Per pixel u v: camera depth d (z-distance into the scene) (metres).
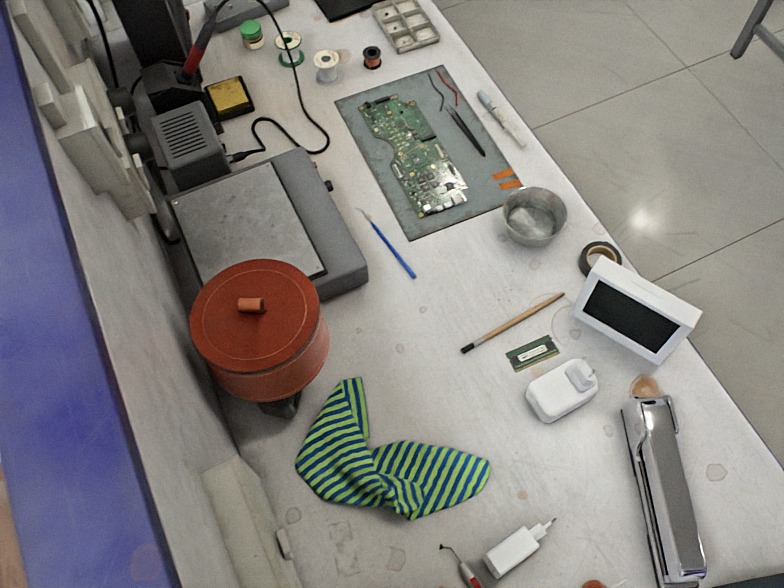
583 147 1.999
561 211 0.947
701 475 0.805
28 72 0.549
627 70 2.141
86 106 0.563
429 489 0.801
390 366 0.878
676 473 0.746
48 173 0.472
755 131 2.017
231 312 0.748
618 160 1.974
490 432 0.835
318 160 1.037
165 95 0.993
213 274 0.871
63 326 0.414
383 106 1.078
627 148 1.994
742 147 1.990
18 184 0.466
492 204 0.989
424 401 0.855
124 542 0.354
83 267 0.457
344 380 0.860
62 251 0.439
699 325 1.725
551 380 0.831
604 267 0.802
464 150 1.036
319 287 0.874
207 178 0.990
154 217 0.985
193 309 0.755
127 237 0.701
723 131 2.019
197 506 0.480
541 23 2.247
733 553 0.763
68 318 0.417
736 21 2.239
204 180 0.991
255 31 1.121
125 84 1.120
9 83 0.511
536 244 0.937
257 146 1.052
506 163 1.023
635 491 0.798
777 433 1.590
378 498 0.783
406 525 0.786
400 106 1.077
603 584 0.740
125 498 0.365
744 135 2.011
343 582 0.758
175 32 1.011
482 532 0.780
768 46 2.013
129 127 1.076
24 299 0.423
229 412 0.853
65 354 0.405
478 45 2.204
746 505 0.787
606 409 0.845
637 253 1.827
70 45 0.924
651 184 1.932
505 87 2.116
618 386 0.859
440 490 0.800
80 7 0.874
